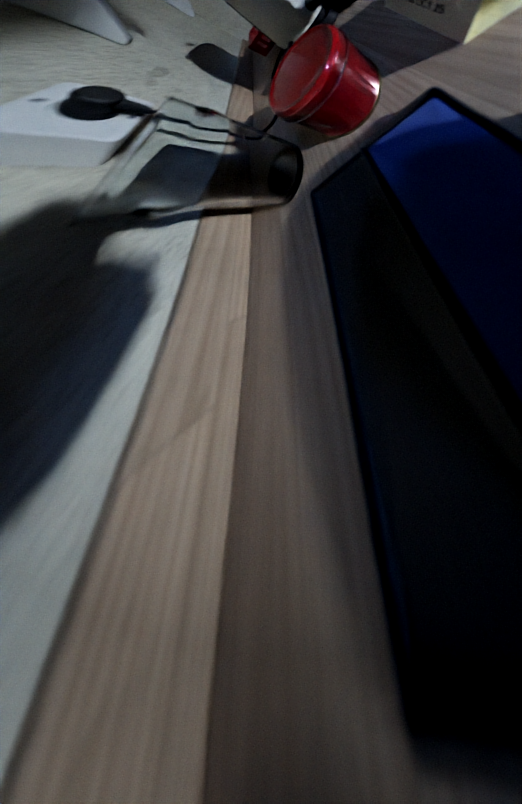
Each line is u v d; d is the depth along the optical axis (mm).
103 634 104
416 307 90
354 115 150
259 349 145
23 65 235
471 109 94
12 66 229
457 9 123
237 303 166
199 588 115
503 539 70
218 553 120
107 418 127
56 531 114
